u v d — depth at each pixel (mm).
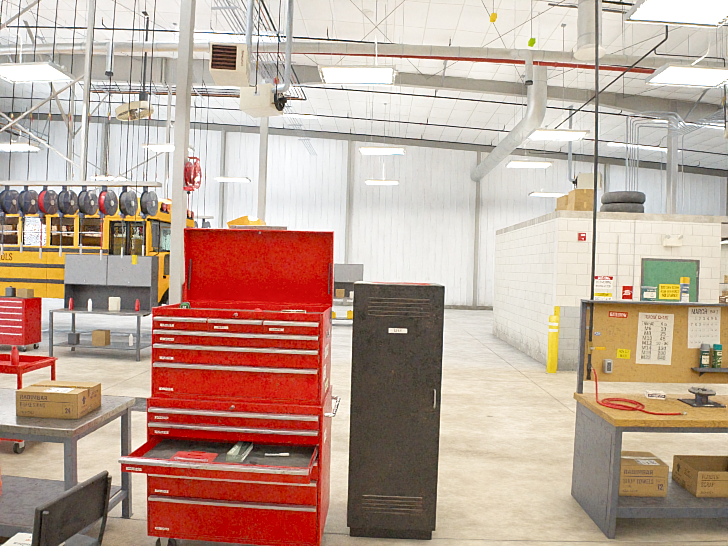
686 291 3825
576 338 9185
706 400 3609
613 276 9143
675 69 7145
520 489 4079
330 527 3404
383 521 3232
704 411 3438
